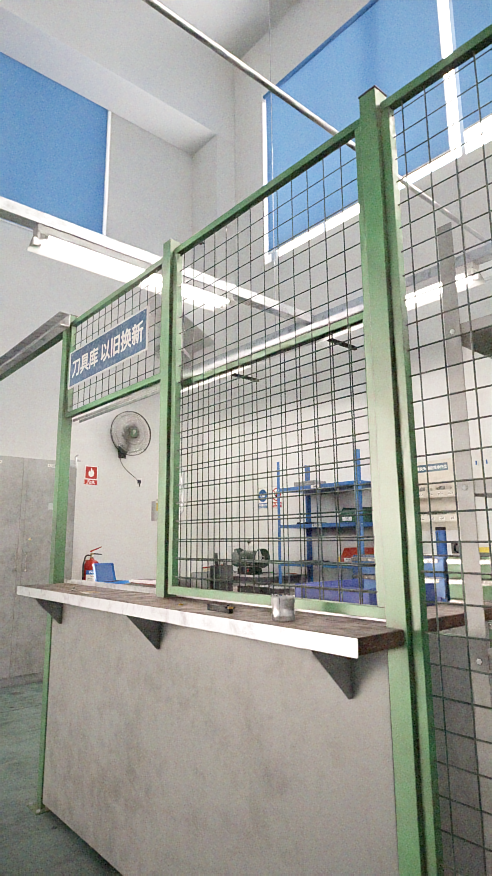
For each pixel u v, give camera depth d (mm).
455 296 1213
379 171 1328
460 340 1192
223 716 1530
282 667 1385
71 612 2320
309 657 1323
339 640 1063
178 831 1620
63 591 2075
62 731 2256
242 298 3532
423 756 1087
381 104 1363
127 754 1872
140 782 1795
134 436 5570
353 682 1221
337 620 1265
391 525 1188
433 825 1055
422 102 4756
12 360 3169
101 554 5294
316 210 5593
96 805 1987
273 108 6321
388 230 1302
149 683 1822
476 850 1272
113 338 2285
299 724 1323
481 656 1081
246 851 1405
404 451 1199
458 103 4589
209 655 1606
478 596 1099
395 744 1121
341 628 1149
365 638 1049
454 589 3377
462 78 4483
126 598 1798
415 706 1114
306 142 5826
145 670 1849
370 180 1345
